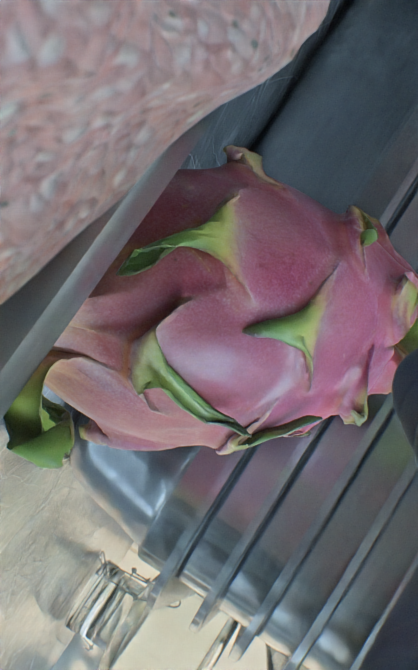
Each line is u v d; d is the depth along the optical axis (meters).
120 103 0.083
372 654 0.084
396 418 0.340
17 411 0.217
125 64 0.077
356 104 0.382
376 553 0.328
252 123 0.383
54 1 0.065
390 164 0.366
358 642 0.322
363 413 0.244
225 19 0.101
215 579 0.339
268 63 0.113
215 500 0.328
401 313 0.248
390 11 0.393
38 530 0.433
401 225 0.359
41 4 0.064
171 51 0.096
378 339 0.246
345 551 0.329
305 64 0.409
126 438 0.249
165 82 0.097
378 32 0.391
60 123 0.081
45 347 0.168
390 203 0.349
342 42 0.395
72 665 0.767
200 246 0.221
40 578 0.496
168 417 0.230
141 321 0.219
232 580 0.336
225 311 0.221
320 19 0.122
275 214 0.234
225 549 0.336
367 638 0.321
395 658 0.080
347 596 0.325
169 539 0.342
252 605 0.336
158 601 0.342
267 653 0.477
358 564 0.316
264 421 0.236
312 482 0.338
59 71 0.068
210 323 0.220
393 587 0.324
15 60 0.065
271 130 0.393
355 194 0.366
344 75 0.388
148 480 0.350
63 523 0.473
